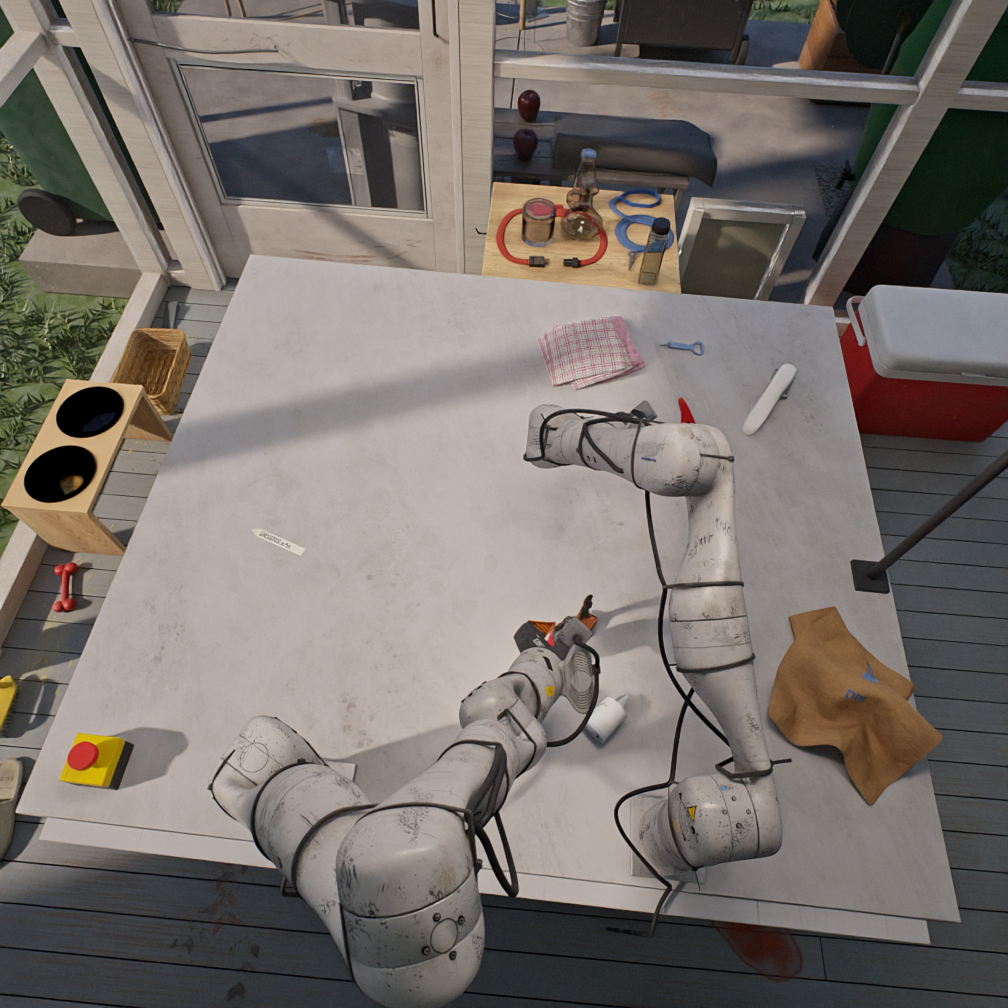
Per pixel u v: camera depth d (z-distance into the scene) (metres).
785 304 1.661
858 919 1.008
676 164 2.198
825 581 1.285
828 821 1.073
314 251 2.520
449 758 0.595
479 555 1.296
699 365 1.554
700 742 1.130
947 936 1.609
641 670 1.190
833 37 3.153
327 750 1.110
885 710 1.099
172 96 2.068
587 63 1.867
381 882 0.423
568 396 1.499
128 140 2.134
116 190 2.292
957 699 1.902
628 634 1.223
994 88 1.850
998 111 2.032
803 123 3.316
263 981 1.534
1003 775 1.798
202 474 1.373
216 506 1.337
